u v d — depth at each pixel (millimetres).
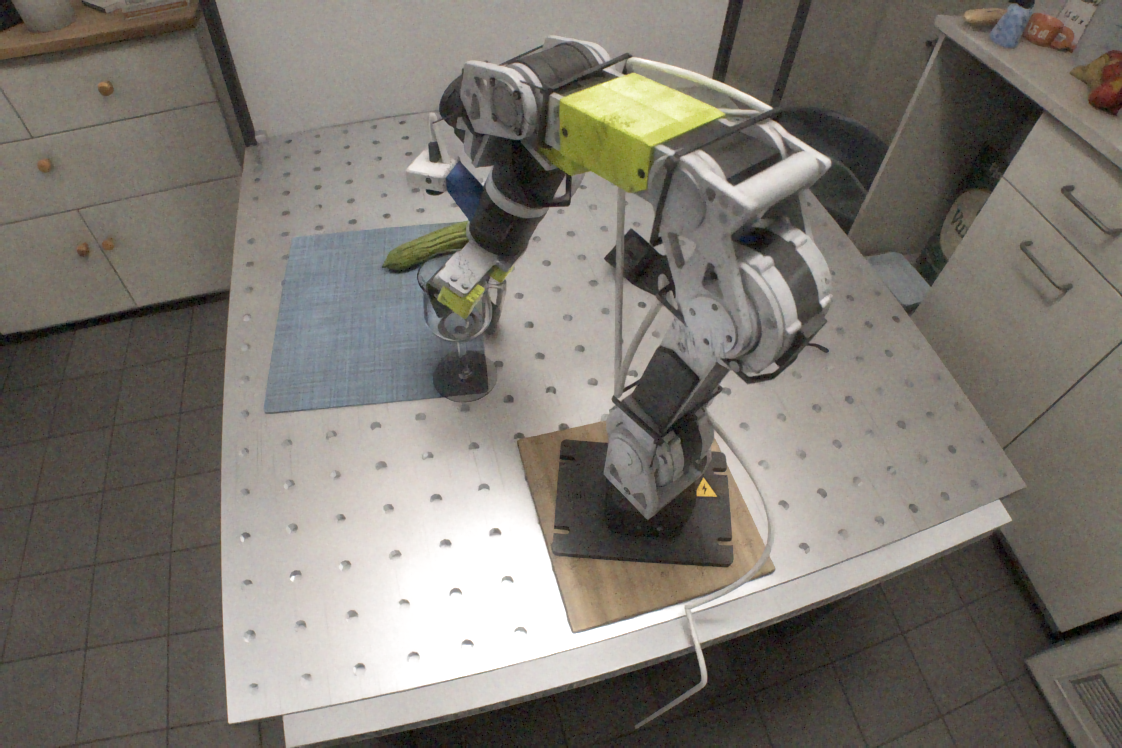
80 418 1504
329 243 862
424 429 690
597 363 756
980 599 1326
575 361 757
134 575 1269
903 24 1881
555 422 704
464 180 512
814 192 2137
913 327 823
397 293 808
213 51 1273
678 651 573
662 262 861
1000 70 1097
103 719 1081
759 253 332
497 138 474
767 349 341
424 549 607
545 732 1146
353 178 957
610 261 837
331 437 690
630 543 602
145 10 1102
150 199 1412
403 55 985
